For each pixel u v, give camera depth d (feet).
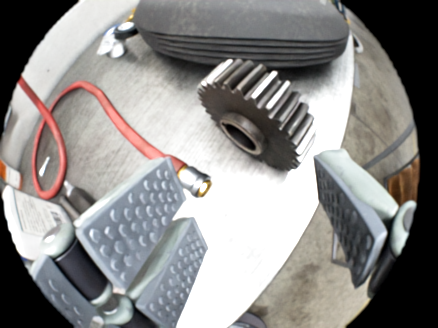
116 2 1.207
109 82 1.076
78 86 1.111
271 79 0.422
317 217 3.342
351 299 2.426
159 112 0.920
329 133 0.753
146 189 0.185
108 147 0.923
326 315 2.503
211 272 0.685
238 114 0.540
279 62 0.689
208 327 0.607
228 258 0.691
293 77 0.855
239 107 0.505
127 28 0.932
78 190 0.788
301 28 0.513
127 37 0.978
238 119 0.533
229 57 0.699
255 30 0.552
